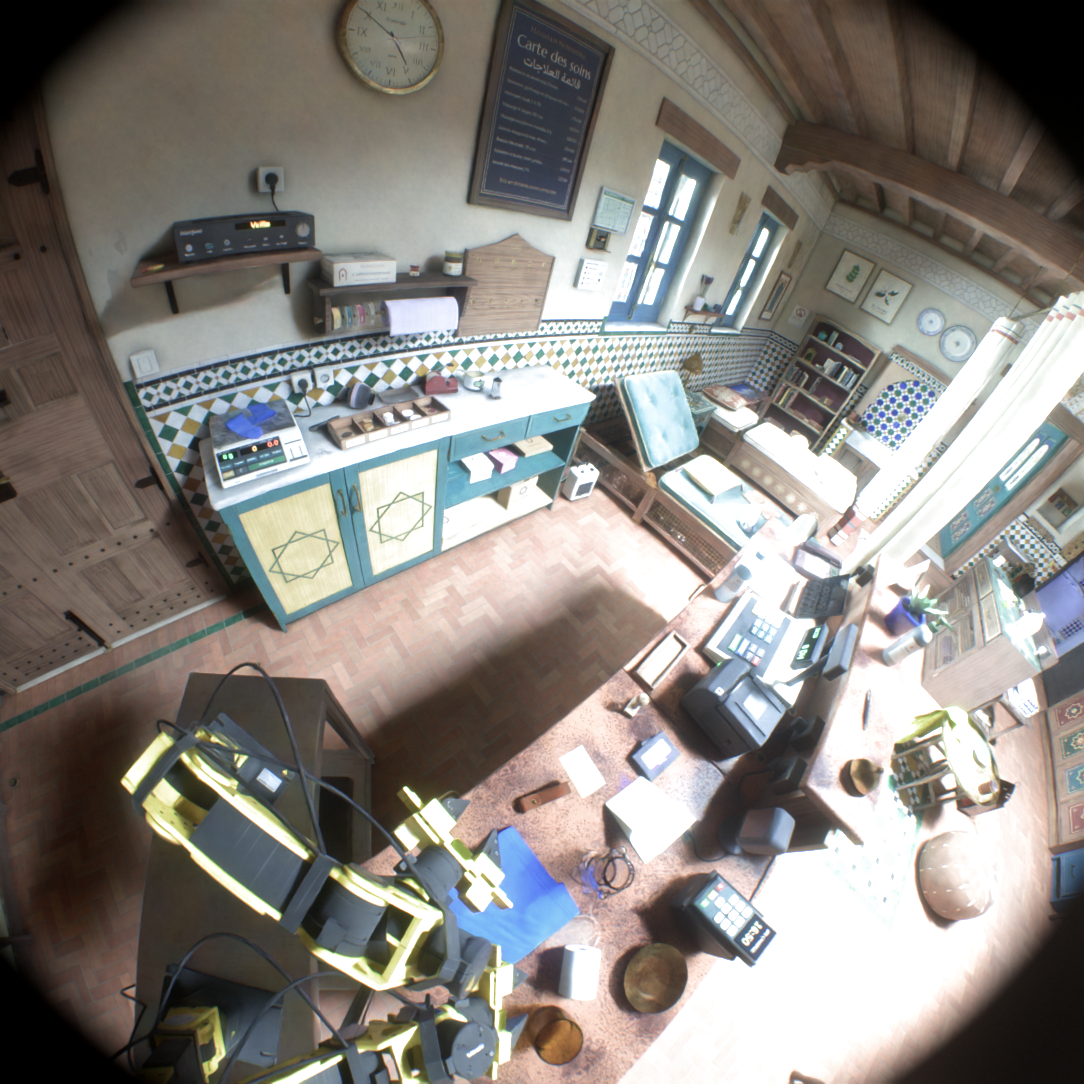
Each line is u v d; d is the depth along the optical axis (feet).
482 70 2.815
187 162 2.055
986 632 5.808
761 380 14.918
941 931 3.191
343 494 4.493
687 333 9.608
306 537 4.540
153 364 2.953
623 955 1.585
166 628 4.977
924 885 3.694
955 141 3.013
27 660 3.443
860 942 3.303
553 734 2.522
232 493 3.473
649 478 8.143
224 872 0.724
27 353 2.037
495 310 5.453
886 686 2.473
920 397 10.033
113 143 1.555
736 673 2.636
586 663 6.239
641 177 5.089
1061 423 6.535
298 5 1.561
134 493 3.659
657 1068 2.335
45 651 3.630
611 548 8.215
